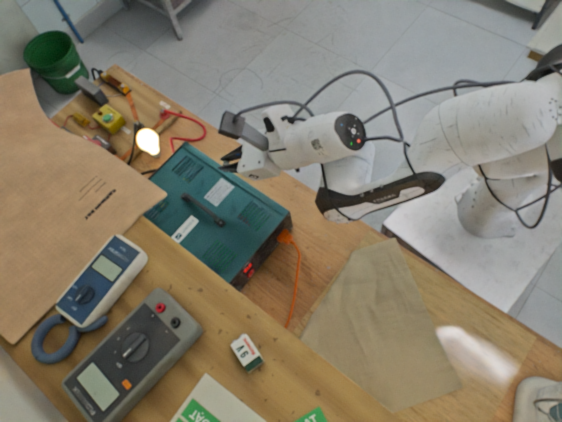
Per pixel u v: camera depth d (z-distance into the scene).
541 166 0.861
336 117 0.771
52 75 2.398
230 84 2.479
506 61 2.370
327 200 0.822
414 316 1.071
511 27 2.471
